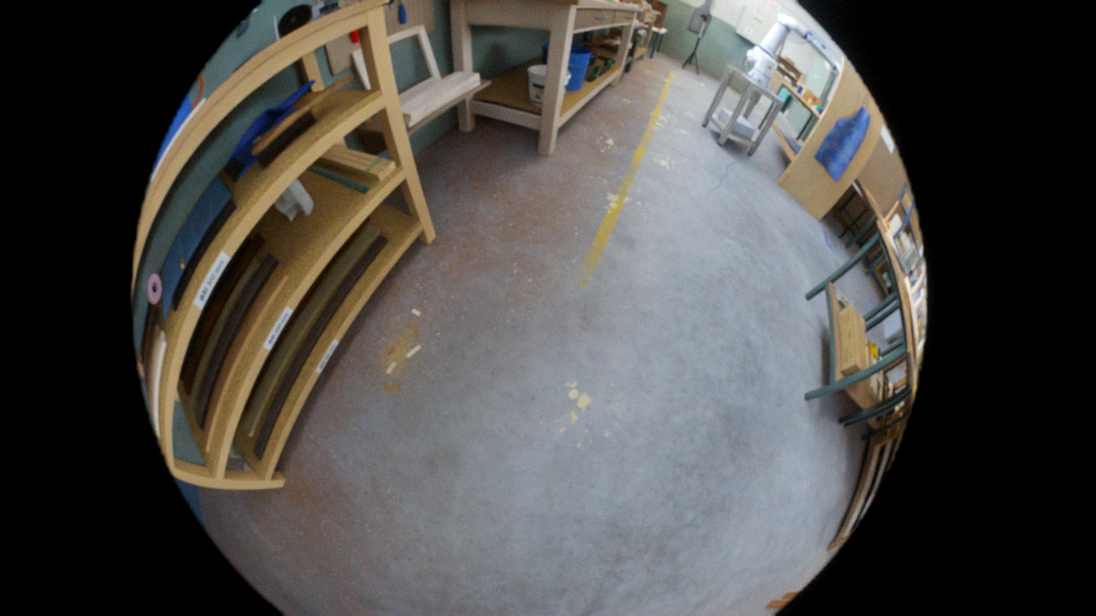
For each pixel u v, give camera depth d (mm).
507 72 1368
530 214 1095
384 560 515
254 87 179
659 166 1336
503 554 578
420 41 742
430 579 507
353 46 534
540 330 892
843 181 1001
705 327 932
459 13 723
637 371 850
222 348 380
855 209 1336
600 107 1596
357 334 837
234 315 421
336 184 631
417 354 829
